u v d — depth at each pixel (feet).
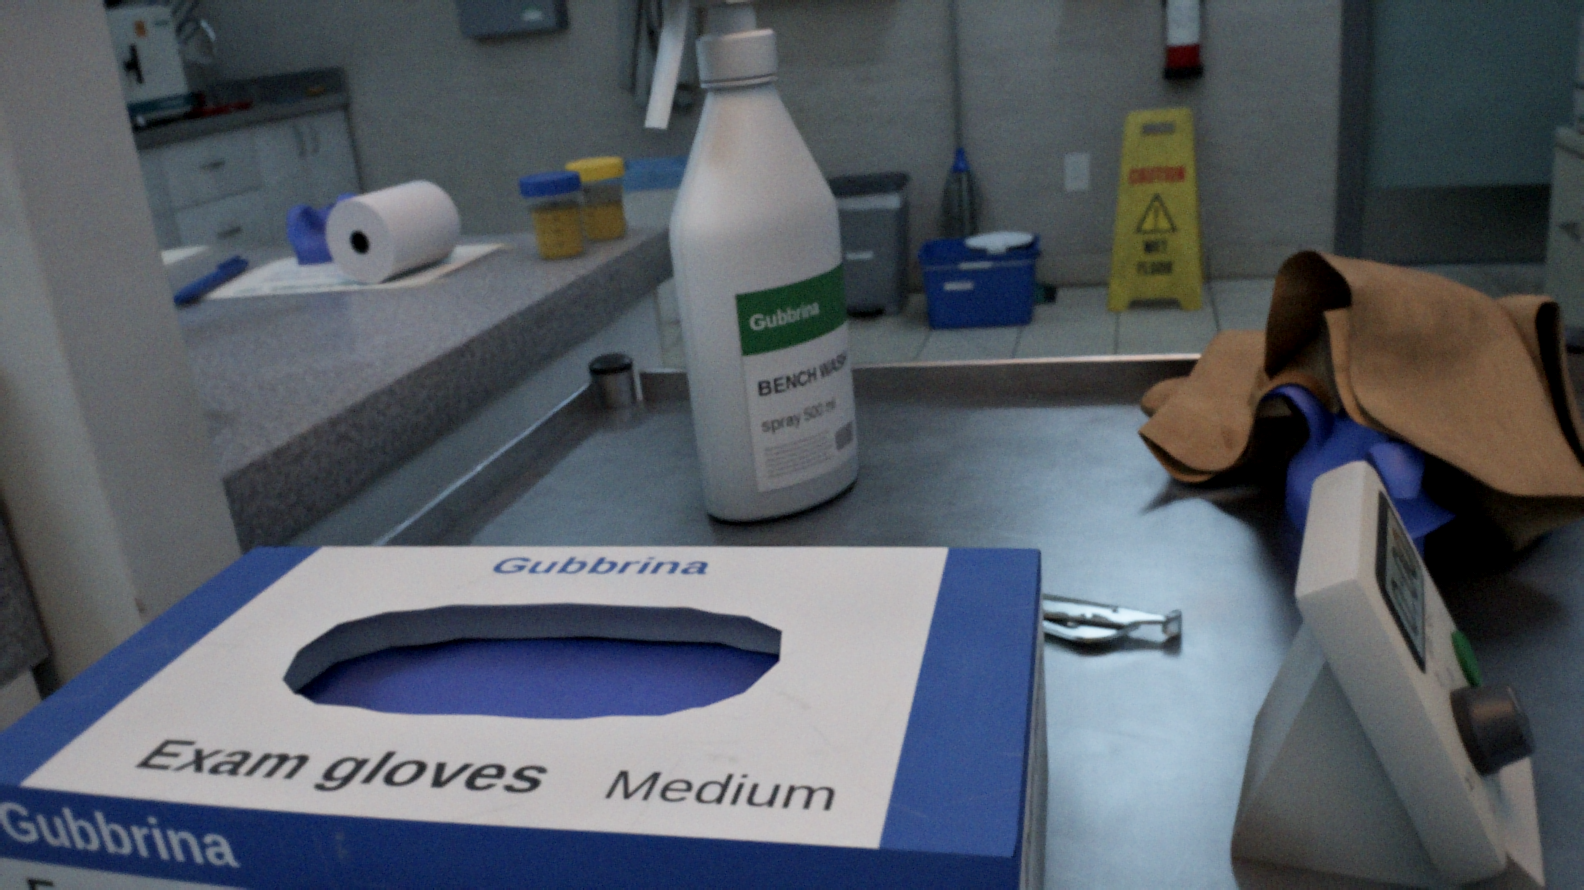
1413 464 1.312
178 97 13.417
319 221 3.341
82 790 0.835
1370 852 0.941
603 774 0.794
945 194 14.453
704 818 0.740
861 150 14.795
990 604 0.955
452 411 2.306
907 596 0.981
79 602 1.523
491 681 1.024
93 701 0.955
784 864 0.717
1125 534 1.568
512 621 1.078
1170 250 13.135
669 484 1.898
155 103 13.085
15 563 1.505
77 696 0.965
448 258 3.231
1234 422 1.770
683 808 0.752
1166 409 1.766
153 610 1.522
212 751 0.869
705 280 1.598
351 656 1.080
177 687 0.963
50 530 1.491
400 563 1.148
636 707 0.961
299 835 0.796
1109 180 14.201
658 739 0.824
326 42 16.058
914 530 1.644
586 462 2.033
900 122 14.560
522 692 1.003
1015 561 1.021
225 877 0.828
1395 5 13.067
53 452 1.443
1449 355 1.440
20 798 0.850
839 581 1.018
